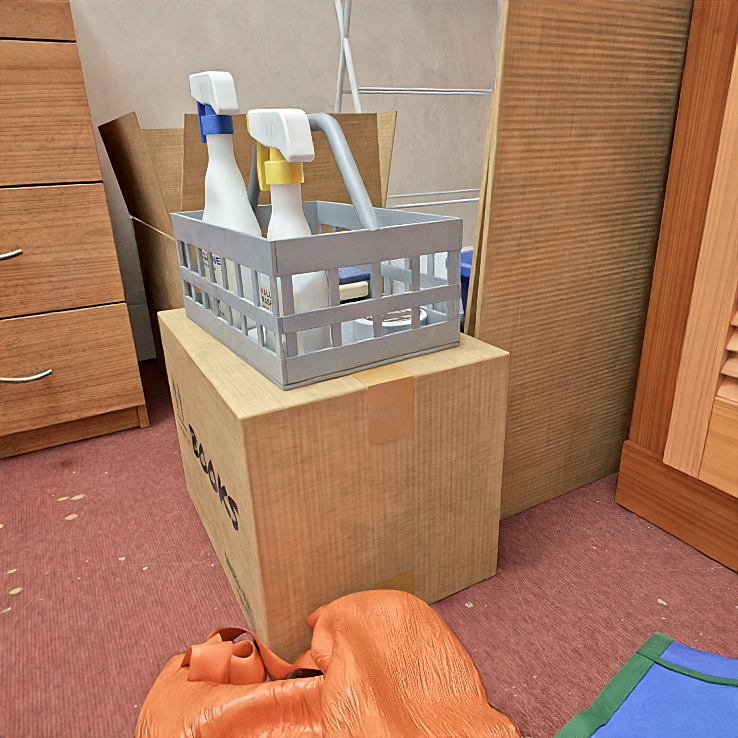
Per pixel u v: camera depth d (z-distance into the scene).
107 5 1.187
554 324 0.682
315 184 0.930
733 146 0.559
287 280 0.471
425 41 1.554
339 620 0.445
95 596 0.667
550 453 0.775
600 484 0.850
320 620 0.486
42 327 0.926
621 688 0.418
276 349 0.494
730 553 0.669
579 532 0.748
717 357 0.616
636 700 0.410
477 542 0.643
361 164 0.953
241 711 0.424
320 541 0.534
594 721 0.394
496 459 0.616
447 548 0.622
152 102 1.280
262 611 0.531
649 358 0.722
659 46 0.602
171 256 0.939
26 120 0.834
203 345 0.627
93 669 0.572
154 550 0.741
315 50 1.419
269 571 0.517
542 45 0.530
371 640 0.432
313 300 0.512
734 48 0.567
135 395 1.032
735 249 0.577
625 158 0.638
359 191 0.506
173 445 1.006
